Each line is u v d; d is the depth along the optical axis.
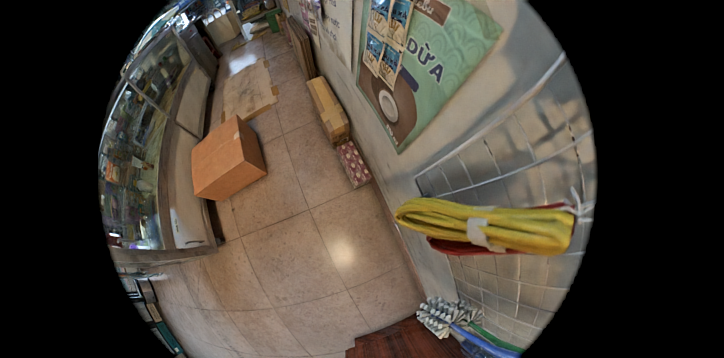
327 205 0.760
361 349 0.451
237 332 0.514
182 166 0.530
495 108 0.100
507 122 0.092
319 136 0.850
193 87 0.657
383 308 0.621
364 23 0.210
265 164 0.812
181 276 0.581
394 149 0.384
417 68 0.177
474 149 0.152
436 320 0.170
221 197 0.709
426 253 0.418
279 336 0.547
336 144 0.787
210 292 0.589
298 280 0.663
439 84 0.157
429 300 0.222
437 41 0.118
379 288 0.654
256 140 0.821
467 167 0.175
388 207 0.654
